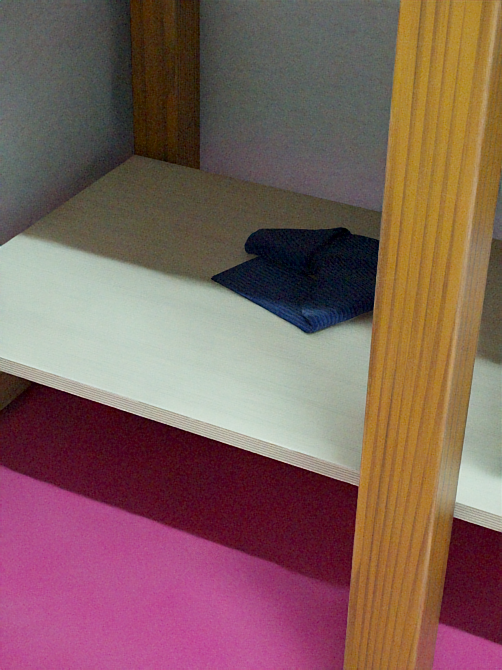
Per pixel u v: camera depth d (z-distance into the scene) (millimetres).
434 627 1158
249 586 1377
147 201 1594
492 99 852
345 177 1702
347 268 1429
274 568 1402
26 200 1605
